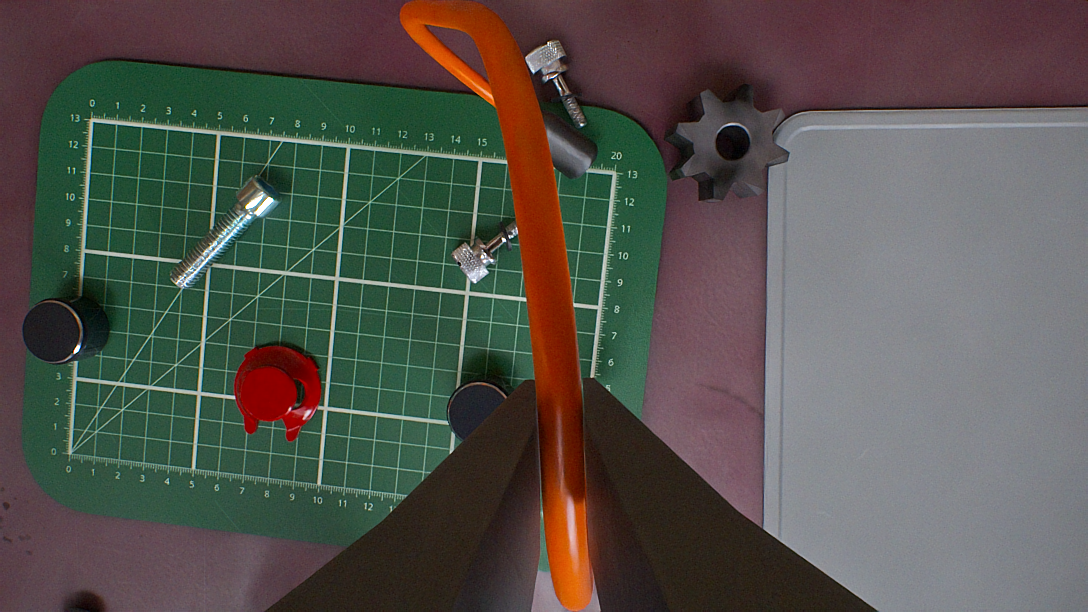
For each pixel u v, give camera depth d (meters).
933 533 0.321
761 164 0.292
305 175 0.325
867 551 0.323
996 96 0.311
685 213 0.321
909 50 0.311
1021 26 0.308
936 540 0.321
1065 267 0.311
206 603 0.343
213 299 0.331
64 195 0.332
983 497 0.319
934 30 0.310
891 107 0.313
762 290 0.321
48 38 0.331
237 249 0.329
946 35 0.310
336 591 0.067
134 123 0.328
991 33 0.309
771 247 0.317
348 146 0.323
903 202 0.313
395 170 0.323
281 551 0.340
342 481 0.332
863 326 0.317
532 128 0.106
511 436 0.094
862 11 0.312
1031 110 0.308
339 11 0.323
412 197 0.323
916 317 0.316
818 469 0.322
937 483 0.320
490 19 0.130
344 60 0.325
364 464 0.331
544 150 0.105
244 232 0.328
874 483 0.321
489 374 0.323
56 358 0.318
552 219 0.102
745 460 0.326
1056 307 0.312
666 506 0.078
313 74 0.326
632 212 0.318
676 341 0.324
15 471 0.344
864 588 0.324
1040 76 0.309
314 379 0.327
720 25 0.315
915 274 0.315
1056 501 0.317
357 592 0.067
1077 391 0.314
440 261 0.324
